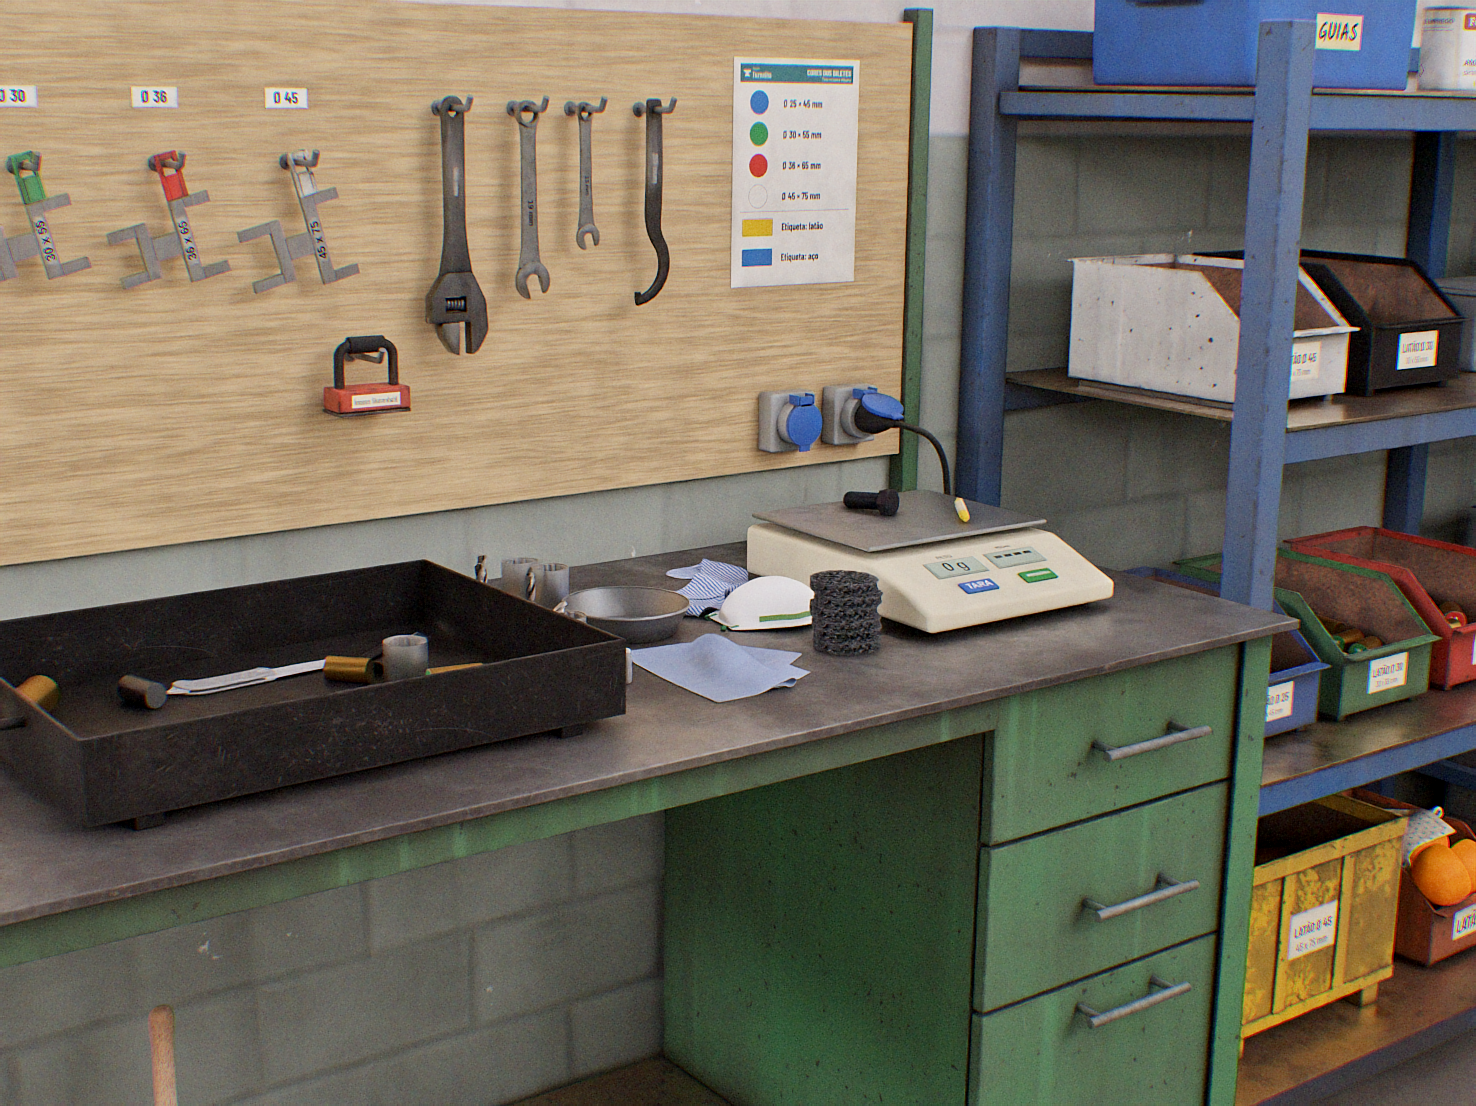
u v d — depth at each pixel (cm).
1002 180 279.0
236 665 201.7
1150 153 303.8
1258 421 244.5
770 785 245.8
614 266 246.1
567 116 237.9
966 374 286.5
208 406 217.7
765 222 258.6
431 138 227.7
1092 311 275.5
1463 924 318.1
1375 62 266.3
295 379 223.3
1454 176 352.3
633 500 257.9
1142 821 229.0
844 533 233.8
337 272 220.0
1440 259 345.4
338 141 220.9
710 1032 264.2
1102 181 298.7
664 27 243.7
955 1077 223.5
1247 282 243.2
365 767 172.4
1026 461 300.4
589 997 269.4
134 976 228.2
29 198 198.5
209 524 220.5
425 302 231.3
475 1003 258.1
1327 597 308.5
